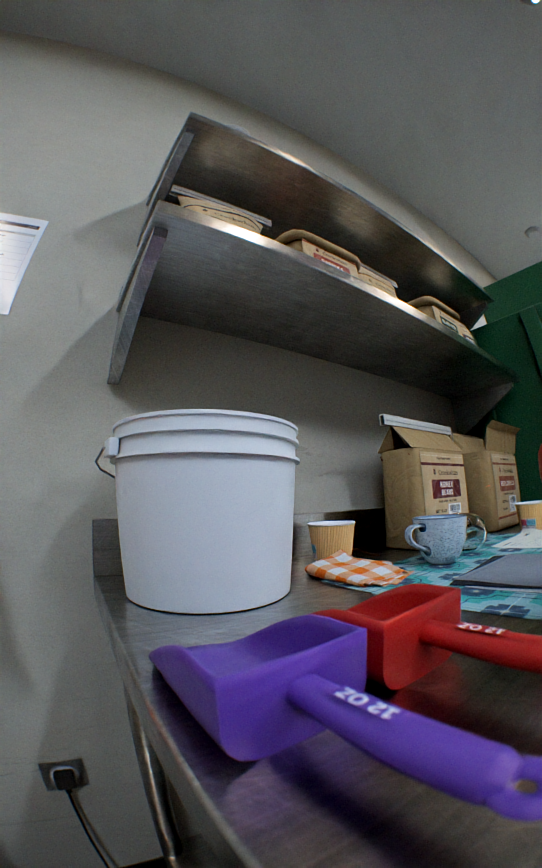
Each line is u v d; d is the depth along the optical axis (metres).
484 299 1.068
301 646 0.177
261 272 0.496
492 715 0.106
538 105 0.850
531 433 1.000
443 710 0.120
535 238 1.833
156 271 0.474
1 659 0.344
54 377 0.496
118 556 0.469
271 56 0.812
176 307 0.583
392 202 1.526
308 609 0.314
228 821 0.062
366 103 1.044
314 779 0.083
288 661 0.117
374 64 0.827
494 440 0.837
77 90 0.602
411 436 0.728
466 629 0.147
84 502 0.483
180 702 0.142
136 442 0.343
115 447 0.357
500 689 0.126
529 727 0.090
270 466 0.362
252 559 0.329
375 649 0.152
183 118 0.817
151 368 0.597
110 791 0.337
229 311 0.609
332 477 0.776
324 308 0.607
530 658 0.108
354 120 1.150
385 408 0.951
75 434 0.499
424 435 0.773
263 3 0.558
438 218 1.806
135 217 0.641
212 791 0.077
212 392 0.656
